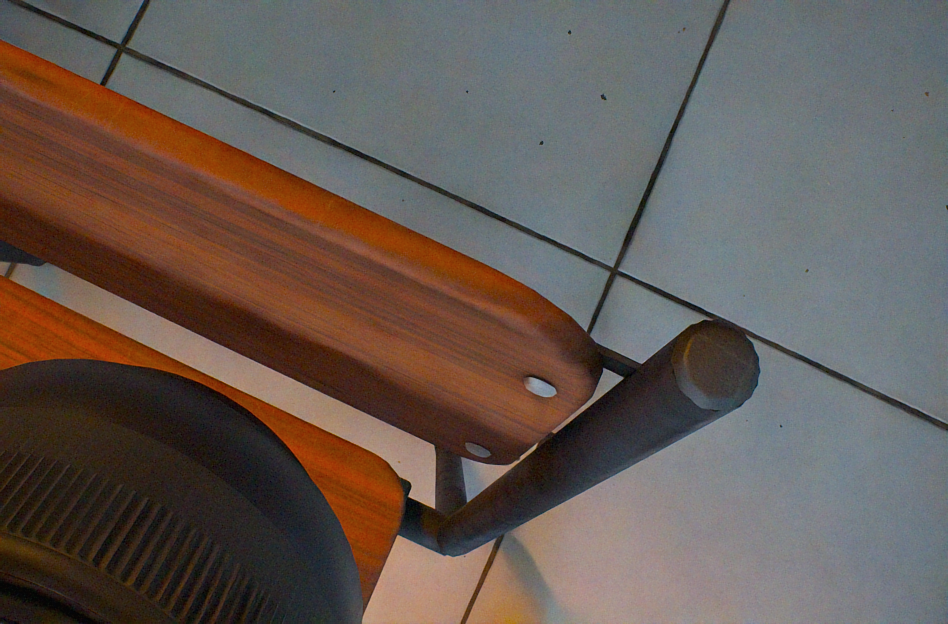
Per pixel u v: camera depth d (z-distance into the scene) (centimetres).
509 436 38.4
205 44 112.5
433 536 66.3
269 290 34.6
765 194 115.6
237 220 30.0
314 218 28.4
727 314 113.8
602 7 116.4
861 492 113.0
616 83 115.6
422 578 108.4
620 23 116.4
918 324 115.4
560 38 115.6
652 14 116.8
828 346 114.4
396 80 113.7
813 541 112.0
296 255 30.6
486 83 114.4
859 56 118.3
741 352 27.0
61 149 30.7
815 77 117.5
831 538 112.2
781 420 113.1
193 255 34.6
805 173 116.2
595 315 112.7
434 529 66.4
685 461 111.8
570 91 115.1
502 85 114.6
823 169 116.4
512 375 32.3
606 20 116.3
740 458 112.3
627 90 115.6
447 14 114.9
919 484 113.6
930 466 113.9
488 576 109.0
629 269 113.5
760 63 117.2
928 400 114.6
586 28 116.0
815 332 114.4
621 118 115.2
